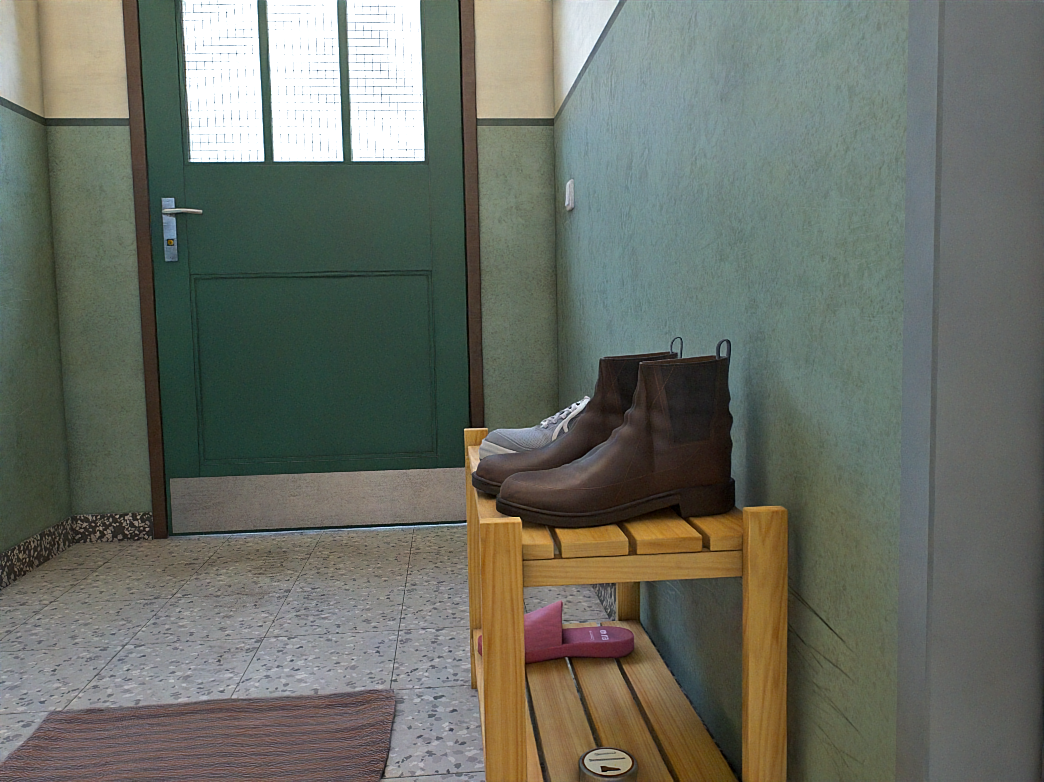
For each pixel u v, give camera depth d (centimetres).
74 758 132.9
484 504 105.1
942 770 63.7
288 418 268.7
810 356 84.3
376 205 264.8
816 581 84.3
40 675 166.0
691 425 95.7
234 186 260.3
